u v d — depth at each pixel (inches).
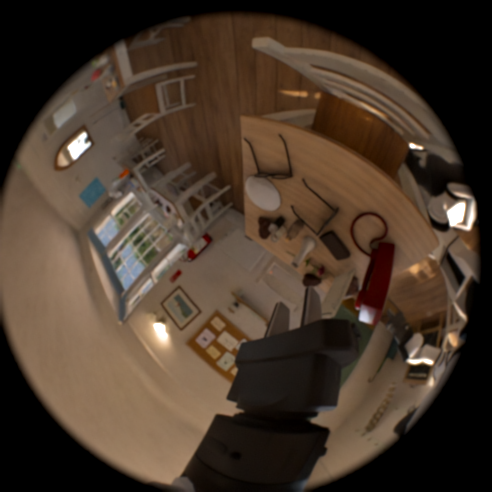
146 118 64.65
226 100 33.95
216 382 54.97
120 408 22.93
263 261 78.94
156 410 37.29
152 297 73.57
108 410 16.93
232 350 61.37
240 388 3.62
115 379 36.43
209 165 73.54
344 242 17.48
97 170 87.57
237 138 47.88
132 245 111.76
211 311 69.88
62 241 61.95
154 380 53.96
